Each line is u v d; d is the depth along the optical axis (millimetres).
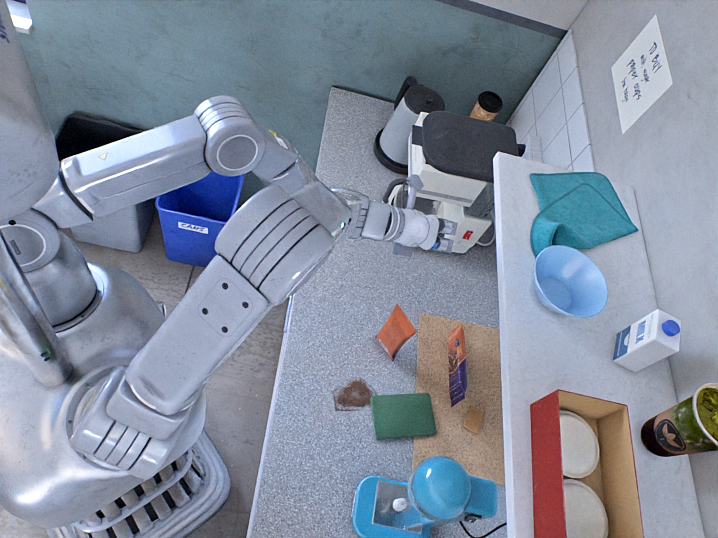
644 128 1142
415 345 1425
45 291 831
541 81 1668
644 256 1044
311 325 1380
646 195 1090
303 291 1421
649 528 783
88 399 766
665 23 1148
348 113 1771
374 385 1344
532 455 789
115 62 1843
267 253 534
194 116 849
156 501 1461
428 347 1428
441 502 877
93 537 1416
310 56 1746
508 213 1011
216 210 2415
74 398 837
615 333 938
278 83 1850
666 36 1136
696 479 835
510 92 1788
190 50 1772
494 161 1091
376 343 1400
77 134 2094
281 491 1176
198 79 1869
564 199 1057
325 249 547
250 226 532
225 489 1861
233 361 2220
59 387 858
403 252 946
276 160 910
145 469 683
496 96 1743
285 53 1746
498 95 1802
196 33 1715
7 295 601
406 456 1279
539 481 755
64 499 829
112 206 824
